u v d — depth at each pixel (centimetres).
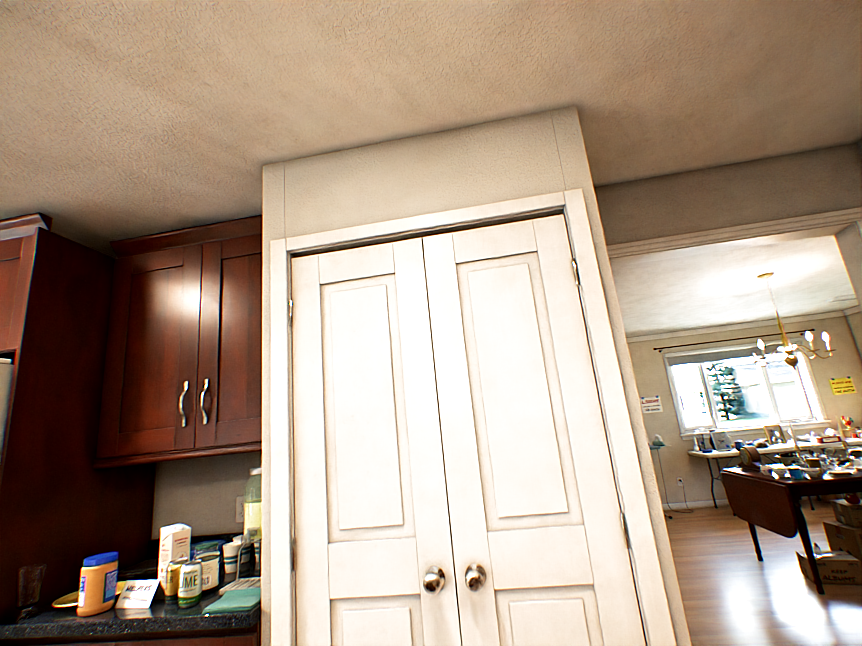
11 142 140.8
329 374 142.7
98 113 132.9
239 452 168.2
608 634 112.9
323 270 151.0
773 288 436.9
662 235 195.6
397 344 141.5
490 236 144.2
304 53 119.8
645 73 139.7
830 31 130.9
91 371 180.9
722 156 191.7
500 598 119.6
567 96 146.1
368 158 158.7
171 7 103.9
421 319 141.2
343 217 154.5
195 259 192.5
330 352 144.5
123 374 184.6
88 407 177.5
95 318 186.0
